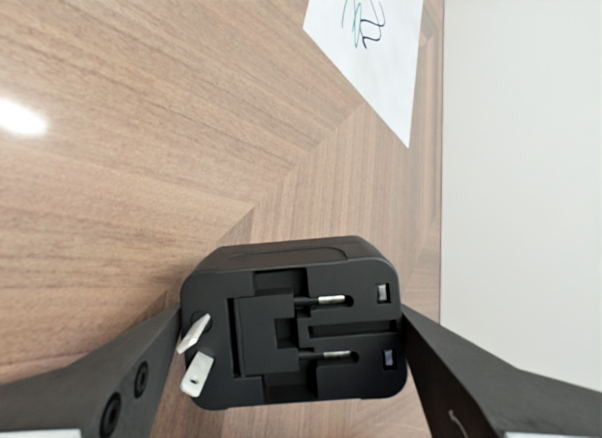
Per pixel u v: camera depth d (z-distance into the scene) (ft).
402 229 1.202
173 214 0.532
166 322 0.359
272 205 0.704
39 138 0.405
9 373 0.374
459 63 1.670
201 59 0.591
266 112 0.708
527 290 1.276
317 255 0.407
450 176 1.559
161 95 0.529
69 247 0.421
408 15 1.387
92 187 0.445
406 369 0.374
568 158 1.300
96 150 0.452
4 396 0.247
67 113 0.429
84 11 0.452
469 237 1.444
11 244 0.380
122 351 0.302
